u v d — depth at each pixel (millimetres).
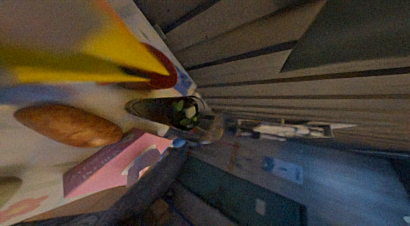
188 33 184
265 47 189
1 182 75
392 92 225
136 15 147
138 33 155
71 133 89
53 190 117
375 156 1090
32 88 90
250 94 387
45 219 548
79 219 686
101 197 772
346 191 1025
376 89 227
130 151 139
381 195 936
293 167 1295
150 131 223
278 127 554
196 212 1405
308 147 1361
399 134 436
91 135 100
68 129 87
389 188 942
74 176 112
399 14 70
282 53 180
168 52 214
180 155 1755
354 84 212
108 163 118
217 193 1465
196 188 1621
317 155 1277
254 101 413
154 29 189
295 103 376
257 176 1385
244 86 318
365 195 969
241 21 146
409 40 86
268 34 166
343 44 102
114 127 127
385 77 181
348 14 76
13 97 84
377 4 68
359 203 955
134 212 1129
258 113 566
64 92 107
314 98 298
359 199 968
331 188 1074
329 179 1118
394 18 73
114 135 124
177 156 1699
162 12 170
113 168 124
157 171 1316
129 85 136
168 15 173
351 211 946
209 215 1331
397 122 334
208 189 1546
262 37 173
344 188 1041
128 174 132
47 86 97
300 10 130
